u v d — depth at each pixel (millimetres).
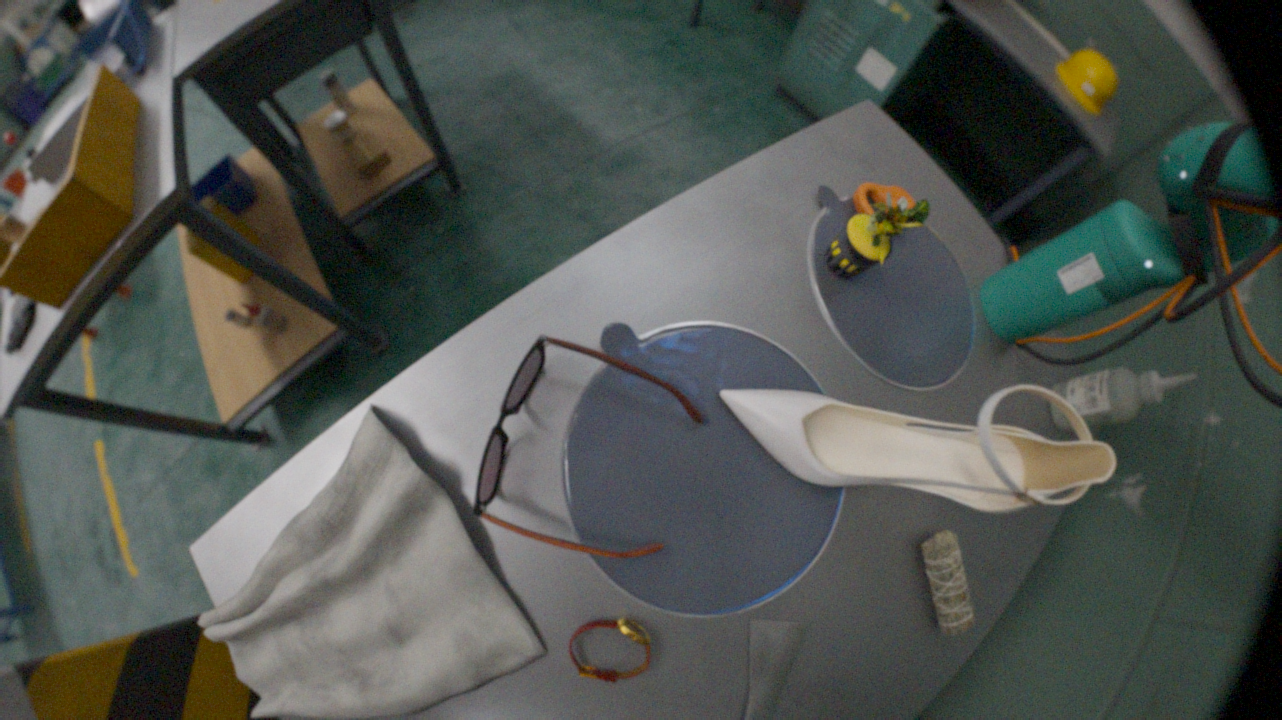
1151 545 185
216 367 1036
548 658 291
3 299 731
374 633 268
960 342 348
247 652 259
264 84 643
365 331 1111
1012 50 618
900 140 413
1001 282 330
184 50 466
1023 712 197
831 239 371
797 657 288
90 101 319
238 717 353
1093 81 521
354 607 276
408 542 295
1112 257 190
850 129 412
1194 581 116
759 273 363
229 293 1093
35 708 119
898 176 398
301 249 1121
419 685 260
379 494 293
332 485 290
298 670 259
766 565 305
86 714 170
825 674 283
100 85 347
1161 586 149
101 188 332
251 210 1167
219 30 470
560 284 359
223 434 977
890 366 342
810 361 345
